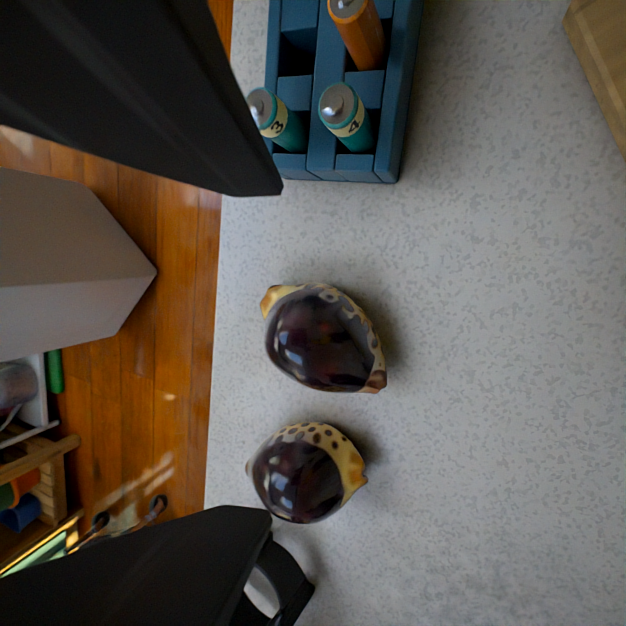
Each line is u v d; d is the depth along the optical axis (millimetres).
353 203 170
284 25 141
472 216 152
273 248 191
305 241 183
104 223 1299
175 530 64
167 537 62
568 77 131
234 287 205
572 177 136
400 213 163
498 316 156
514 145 142
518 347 155
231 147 55
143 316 1422
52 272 990
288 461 171
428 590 195
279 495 167
